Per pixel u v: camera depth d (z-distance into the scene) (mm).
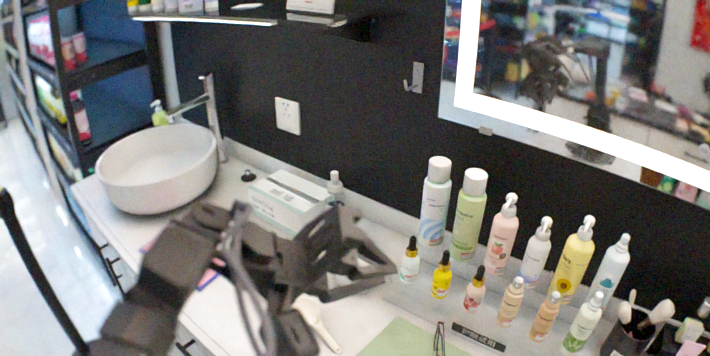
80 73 1146
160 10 934
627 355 563
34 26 1470
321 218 381
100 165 992
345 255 373
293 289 359
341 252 362
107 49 1423
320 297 420
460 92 703
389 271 425
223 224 332
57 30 984
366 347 682
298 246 385
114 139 1352
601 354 623
